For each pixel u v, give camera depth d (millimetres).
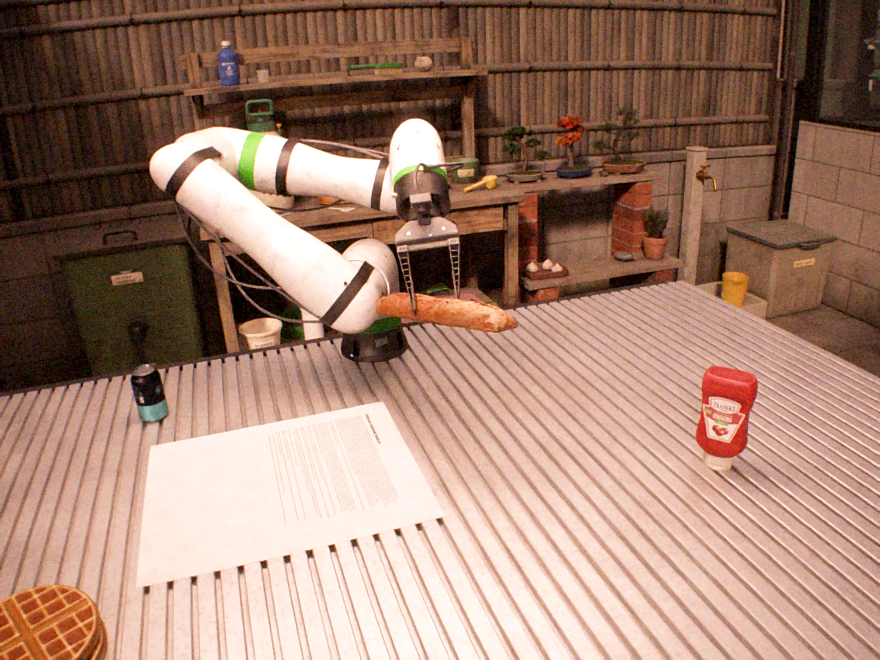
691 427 1149
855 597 755
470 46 2771
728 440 997
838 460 1026
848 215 3366
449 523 941
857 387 1247
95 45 2488
